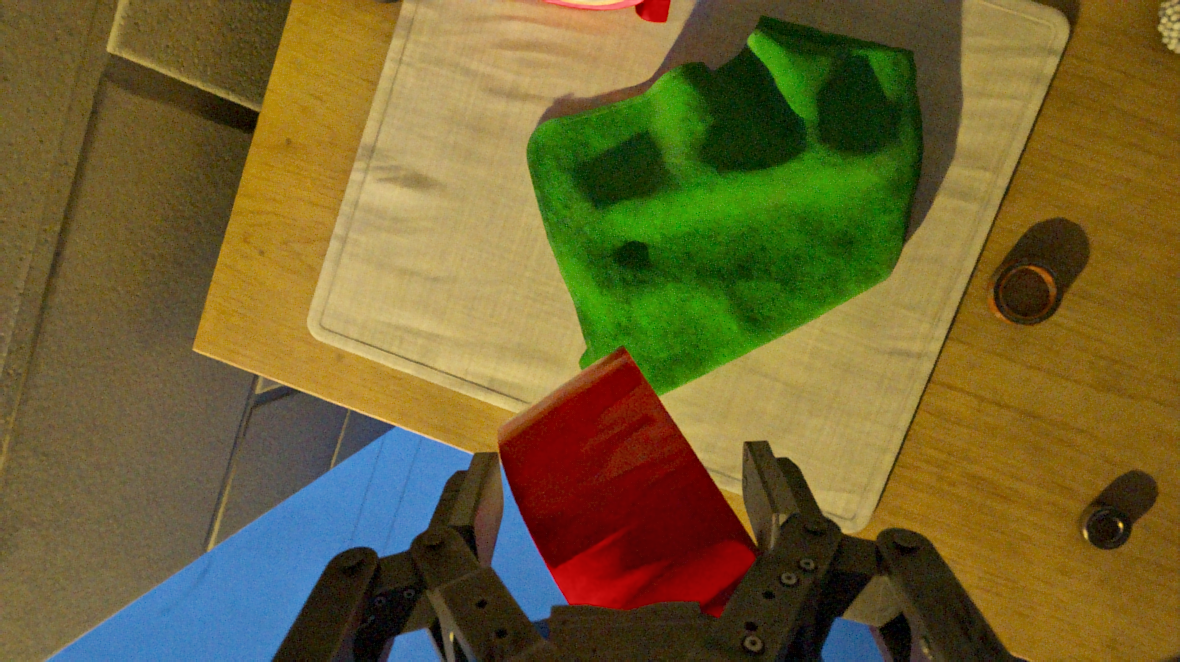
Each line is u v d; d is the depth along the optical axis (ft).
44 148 1.064
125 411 1.466
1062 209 1.284
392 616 0.490
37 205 1.087
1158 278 1.280
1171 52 1.246
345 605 0.446
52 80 1.038
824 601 0.486
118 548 1.612
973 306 1.312
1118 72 1.256
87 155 1.146
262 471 2.237
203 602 4.741
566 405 0.648
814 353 1.335
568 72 1.330
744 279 1.285
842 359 1.331
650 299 1.290
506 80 1.342
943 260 1.300
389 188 1.379
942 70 1.272
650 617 0.424
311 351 1.432
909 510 1.354
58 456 1.320
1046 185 1.283
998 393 1.321
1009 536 1.342
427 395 1.419
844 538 0.501
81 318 1.256
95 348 1.316
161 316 1.473
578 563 0.559
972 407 1.328
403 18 1.349
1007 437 1.327
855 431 1.341
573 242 1.307
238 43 1.409
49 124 1.058
